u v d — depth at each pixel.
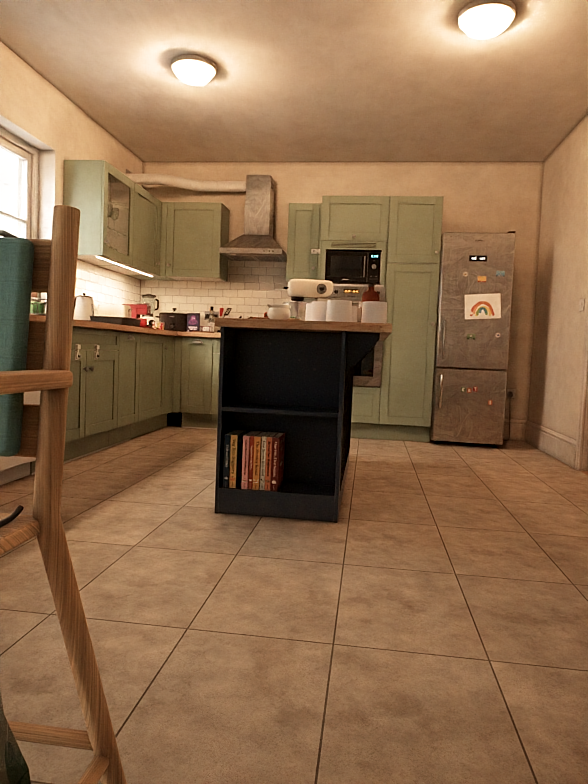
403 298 5.210
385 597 1.875
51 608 1.701
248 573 2.028
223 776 1.062
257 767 1.088
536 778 1.089
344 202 5.227
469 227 5.675
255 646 1.531
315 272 5.562
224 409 2.720
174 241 5.735
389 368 5.250
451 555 2.299
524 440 5.679
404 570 2.117
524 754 1.154
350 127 4.901
